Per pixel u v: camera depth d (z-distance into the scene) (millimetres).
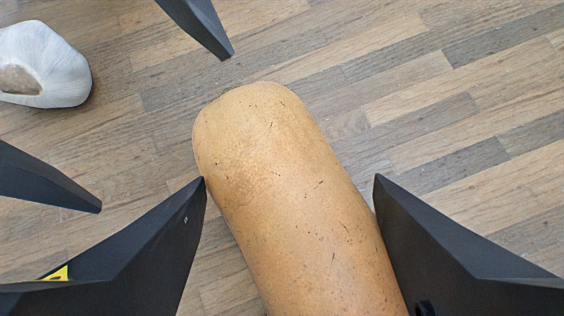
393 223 106
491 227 213
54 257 220
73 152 241
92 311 67
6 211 231
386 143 232
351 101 242
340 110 241
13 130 248
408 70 247
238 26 265
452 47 251
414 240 94
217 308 207
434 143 230
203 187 124
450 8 261
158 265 91
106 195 231
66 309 60
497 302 64
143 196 229
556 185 218
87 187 233
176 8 102
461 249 79
